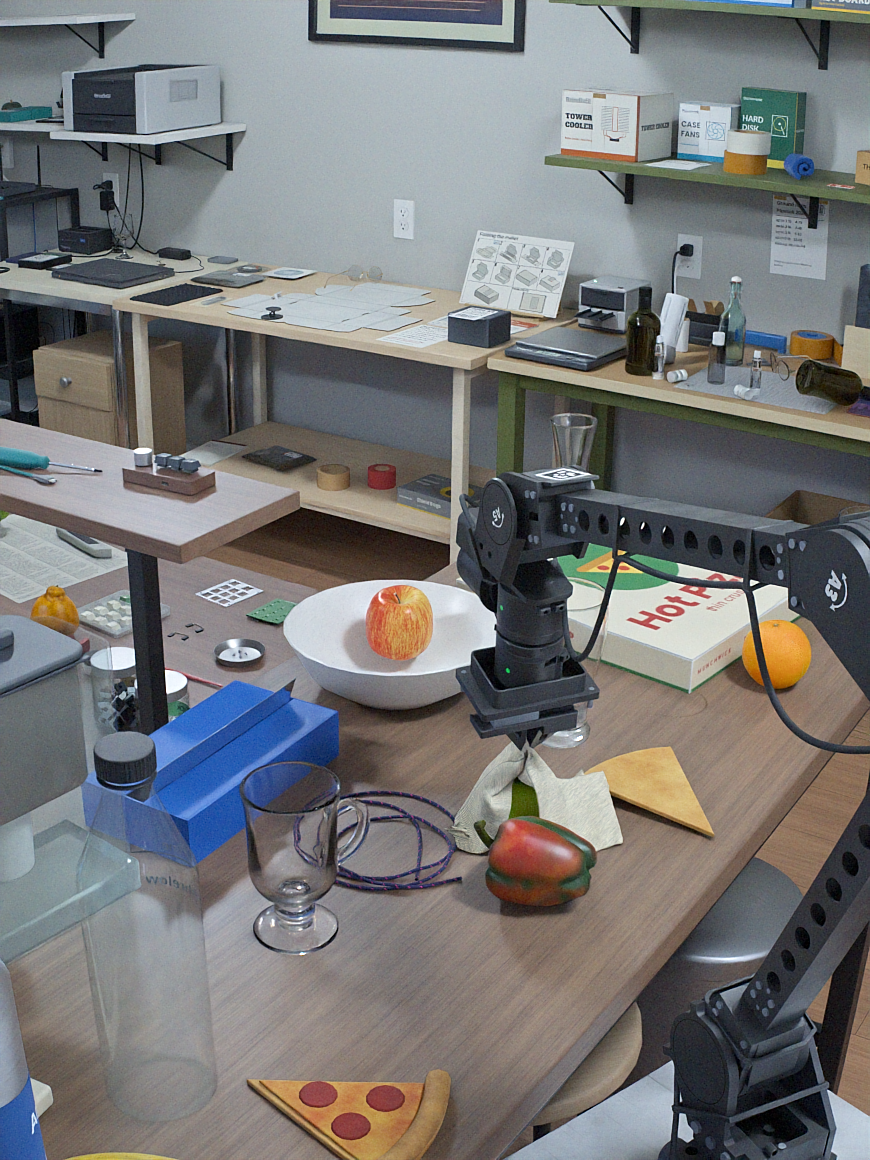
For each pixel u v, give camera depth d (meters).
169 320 4.893
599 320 3.694
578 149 3.554
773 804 1.389
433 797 1.400
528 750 1.279
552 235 4.000
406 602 1.608
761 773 1.442
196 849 1.283
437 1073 1.017
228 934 1.194
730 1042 0.971
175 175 4.677
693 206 3.743
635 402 3.389
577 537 1.095
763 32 3.478
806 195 3.213
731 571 0.925
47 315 5.222
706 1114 0.991
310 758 1.424
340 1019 1.098
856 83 3.392
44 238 5.108
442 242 4.203
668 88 3.669
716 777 1.436
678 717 1.550
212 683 1.948
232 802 1.319
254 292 4.192
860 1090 2.275
